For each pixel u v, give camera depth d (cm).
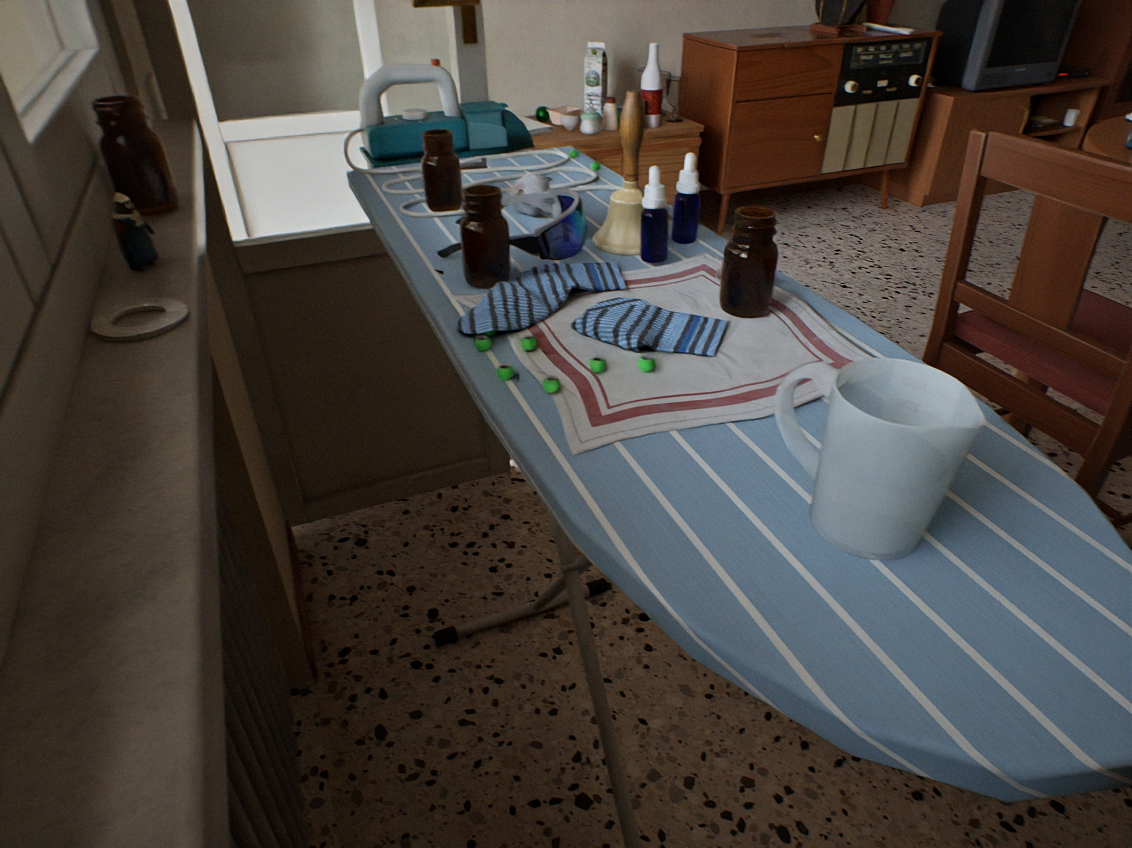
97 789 22.1
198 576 29.5
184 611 27.7
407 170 107.4
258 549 117.7
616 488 48.1
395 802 118.0
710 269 77.4
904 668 36.5
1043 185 122.2
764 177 313.4
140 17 111.6
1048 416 135.5
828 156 321.3
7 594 27.1
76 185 52.7
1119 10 360.0
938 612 39.4
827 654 37.2
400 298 153.0
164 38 114.0
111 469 34.9
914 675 36.1
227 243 132.8
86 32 76.2
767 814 116.1
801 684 35.8
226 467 108.1
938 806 117.1
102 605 28.0
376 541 167.3
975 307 143.3
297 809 90.3
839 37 294.8
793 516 45.7
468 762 123.5
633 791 119.3
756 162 308.0
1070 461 190.5
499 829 114.4
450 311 69.7
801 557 42.8
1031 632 38.3
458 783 120.5
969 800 117.8
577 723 129.4
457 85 134.8
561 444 52.1
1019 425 184.7
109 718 24.0
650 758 124.0
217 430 104.6
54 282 42.0
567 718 130.2
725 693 134.2
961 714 34.4
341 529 170.6
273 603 124.4
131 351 44.4
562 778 121.2
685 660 140.2
